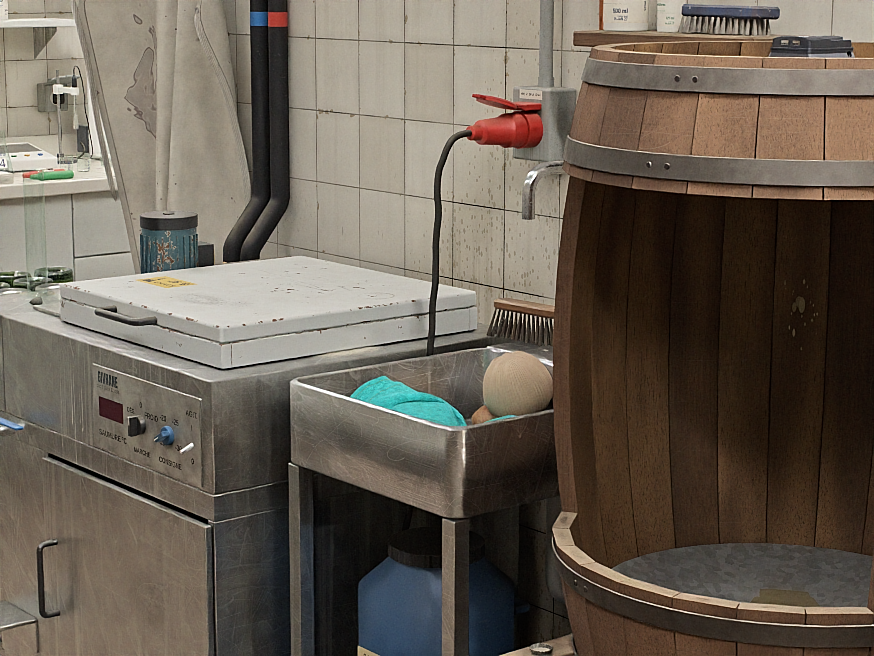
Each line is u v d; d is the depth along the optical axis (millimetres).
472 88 3560
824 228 2744
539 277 3475
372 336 3294
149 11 4284
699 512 2815
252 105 4066
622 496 2745
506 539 3498
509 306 3363
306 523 3068
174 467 3136
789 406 2809
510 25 3454
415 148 3718
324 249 4003
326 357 3208
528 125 3303
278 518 3149
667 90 2218
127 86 4358
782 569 2750
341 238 3950
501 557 3497
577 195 2557
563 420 2623
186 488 3122
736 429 2818
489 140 3265
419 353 3293
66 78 6078
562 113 3321
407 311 3336
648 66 2244
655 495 2785
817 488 2808
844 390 2779
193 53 4166
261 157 4077
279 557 3163
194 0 4141
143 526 3220
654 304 2748
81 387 3370
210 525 3075
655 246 2724
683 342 2782
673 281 2756
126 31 4325
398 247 3800
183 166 4212
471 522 3435
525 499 2815
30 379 3527
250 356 3133
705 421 2810
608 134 2296
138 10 4305
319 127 3964
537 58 3408
